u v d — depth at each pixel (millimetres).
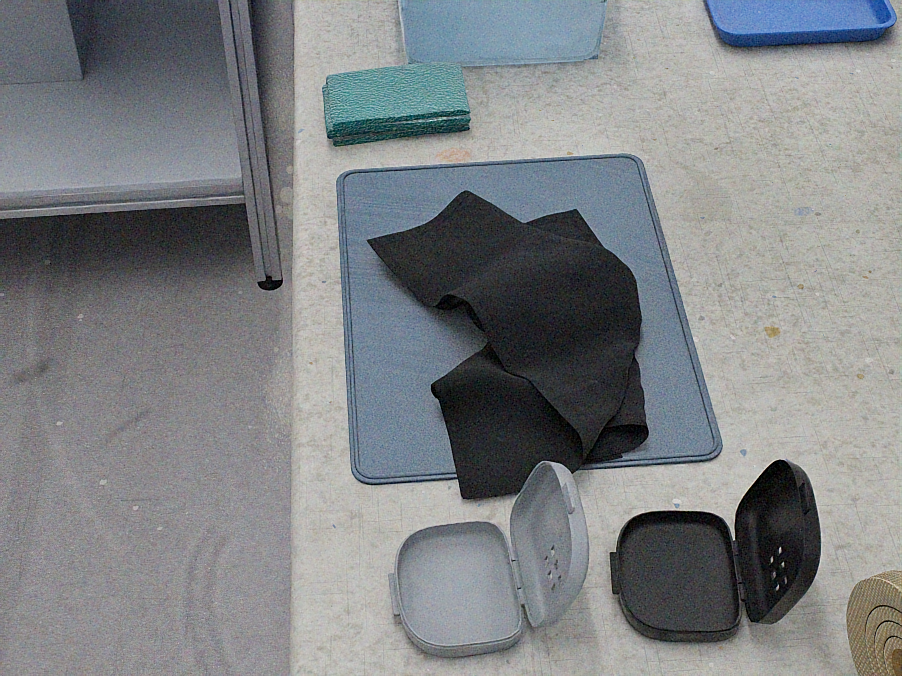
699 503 880
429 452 905
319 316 993
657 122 1140
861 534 863
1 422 2124
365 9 1252
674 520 864
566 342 951
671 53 1204
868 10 1240
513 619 821
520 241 1016
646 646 811
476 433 914
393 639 815
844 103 1155
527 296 947
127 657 1848
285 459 2071
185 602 1905
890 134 1127
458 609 827
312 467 901
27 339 2241
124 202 2163
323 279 1019
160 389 2167
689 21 1236
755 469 898
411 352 965
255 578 1930
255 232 2224
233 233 2407
